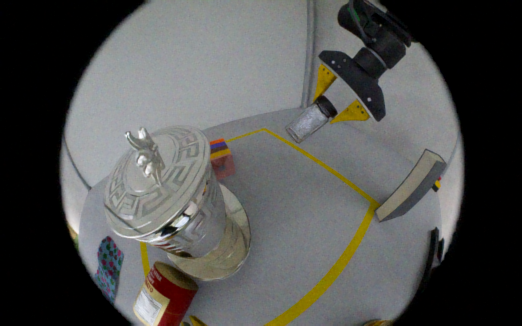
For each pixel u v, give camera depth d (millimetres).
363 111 144
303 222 230
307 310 104
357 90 133
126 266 111
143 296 52
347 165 365
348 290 114
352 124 810
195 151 103
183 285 102
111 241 132
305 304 113
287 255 183
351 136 546
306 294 126
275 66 615
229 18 304
